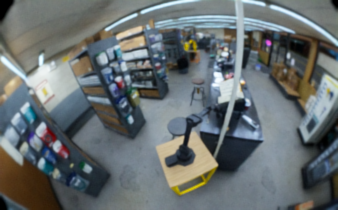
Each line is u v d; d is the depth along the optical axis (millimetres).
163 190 1429
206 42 9537
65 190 1192
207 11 2285
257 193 1026
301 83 2052
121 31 3696
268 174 1190
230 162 1308
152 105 3301
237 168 1365
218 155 1286
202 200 1214
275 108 2345
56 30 641
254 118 1072
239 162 1233
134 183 1547
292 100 2416
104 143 2328
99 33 1175
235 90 628
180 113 2837
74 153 1031
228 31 8364
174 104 3180
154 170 1733
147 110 3140
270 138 1719
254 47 7176
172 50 5127
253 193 1055
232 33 8322
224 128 878
